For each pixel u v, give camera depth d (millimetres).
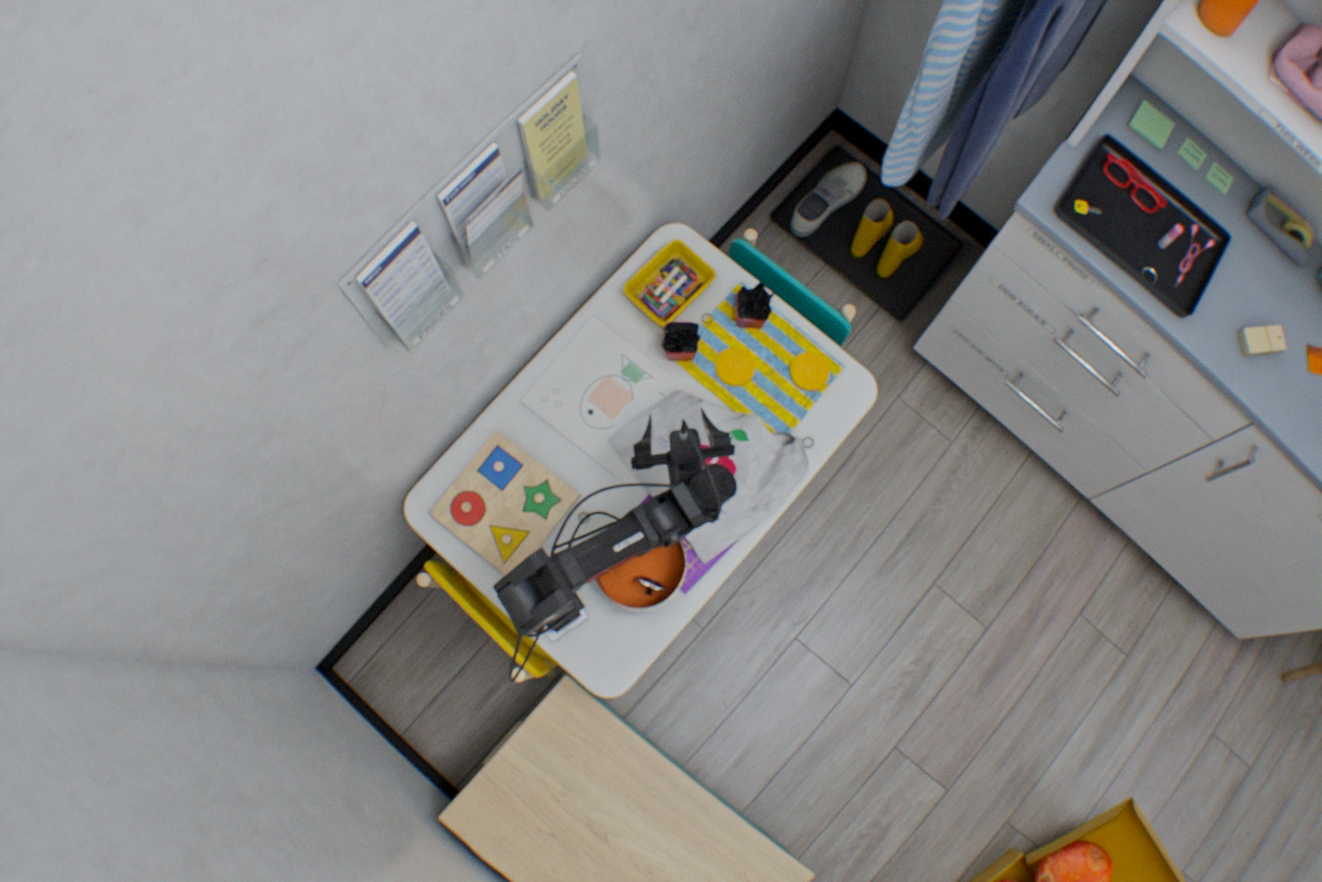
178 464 1080
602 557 1386
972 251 2496
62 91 590
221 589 1415
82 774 892
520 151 1268
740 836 1757
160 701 1249
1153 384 1657
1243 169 1570
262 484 1308
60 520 929
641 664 1722
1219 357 1473
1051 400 1998
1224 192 1557
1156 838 1824
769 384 1854
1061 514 2308
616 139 1508
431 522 1791
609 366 1868
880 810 2125
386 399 1478
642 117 1528
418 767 2073
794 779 2149
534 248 1551
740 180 2249
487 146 1187
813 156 2569
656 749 1993
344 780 1616
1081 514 2307
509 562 1756
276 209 924
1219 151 1582
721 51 1590
